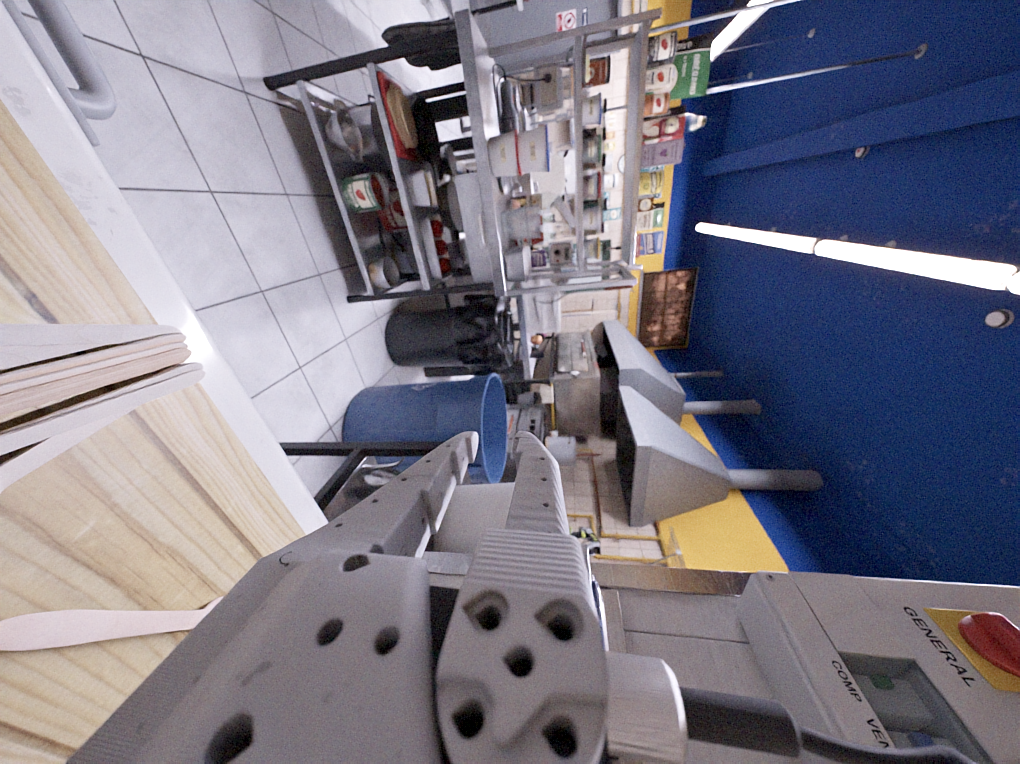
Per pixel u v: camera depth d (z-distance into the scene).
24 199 0.174
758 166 3.527
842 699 0.260
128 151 0.864
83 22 0.791
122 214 0.215
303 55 1.479
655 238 1.772
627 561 2.800
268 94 1.291
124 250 0.215
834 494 2.907
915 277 2.166
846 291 2.700
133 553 0.211
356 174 1.568
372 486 0.798
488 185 1.321
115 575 0.203
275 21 1.339
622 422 3.650
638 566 0.459
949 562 2.034
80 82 0.218
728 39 2.714
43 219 0.180
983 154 1.794
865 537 2.593
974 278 1.556
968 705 0.249
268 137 1.284
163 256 0.931
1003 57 1.698
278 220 1.314
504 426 2.035
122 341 0.204
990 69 1.751
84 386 0.187
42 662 0.174
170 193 0.954
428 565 0.500
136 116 0.884
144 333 0.215
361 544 0.066
